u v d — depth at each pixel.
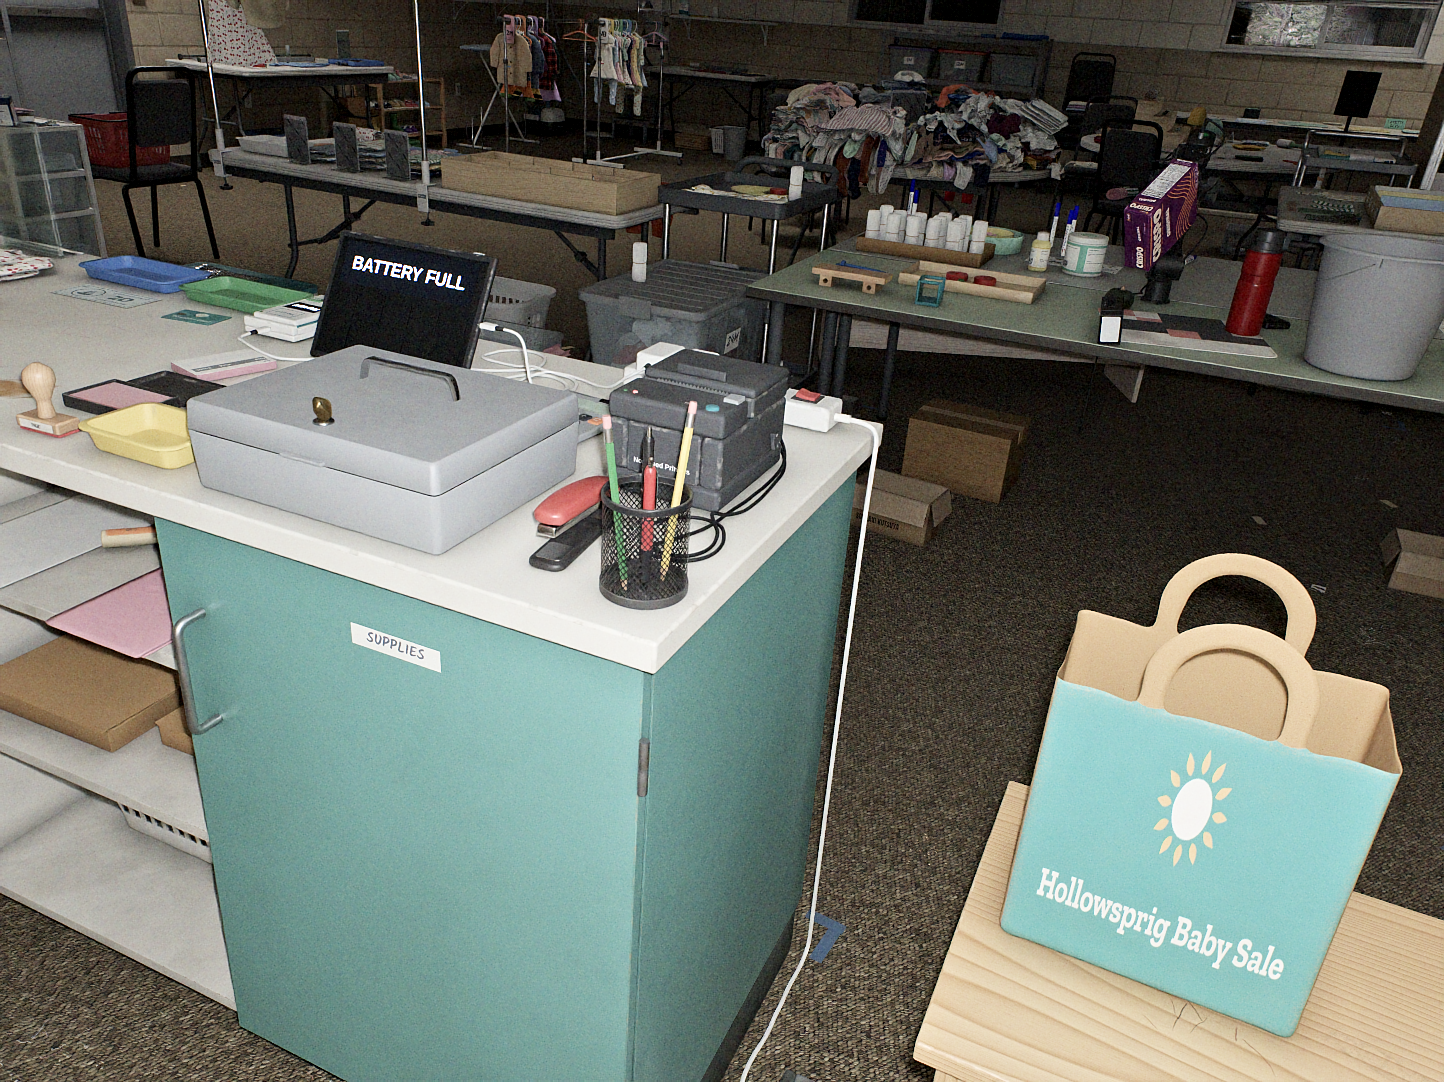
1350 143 9.385
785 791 1.535
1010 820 1.259
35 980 1.685
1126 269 3.352
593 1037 1.197
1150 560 3.247
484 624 1.033
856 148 5.135
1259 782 0.931
